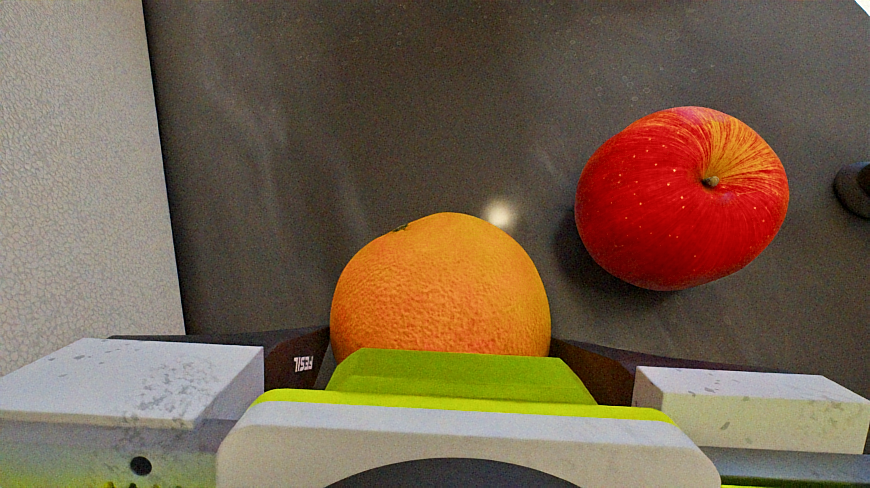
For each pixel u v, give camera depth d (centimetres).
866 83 21.9
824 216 19.9
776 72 22.6
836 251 19.3
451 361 6.1
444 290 12.4
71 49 18.4
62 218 14.8
